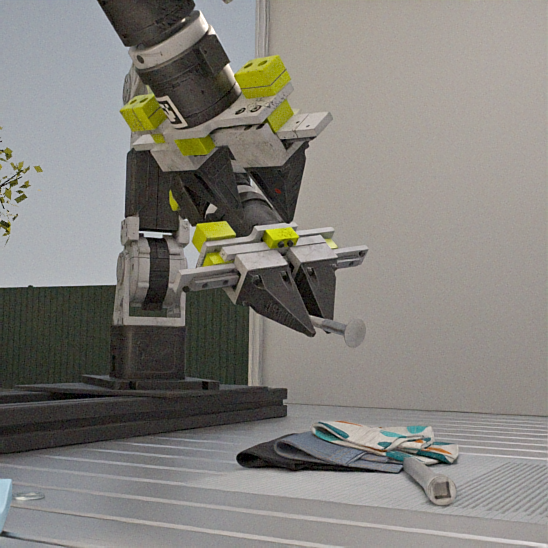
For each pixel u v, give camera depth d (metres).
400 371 1.421
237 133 0.591
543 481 0.640
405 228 1.437
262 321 1.543
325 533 0.447
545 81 1.348
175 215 1.070
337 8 1.530
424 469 0.590
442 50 1.432
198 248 0.739
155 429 0.938
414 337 1.414
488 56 1.394
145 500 0.546
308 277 0.745
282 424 1.090
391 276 1.442
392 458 0.695
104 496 0.546
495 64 1.388
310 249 0.767
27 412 0.768
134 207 1.049
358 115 1.494
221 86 0.597
